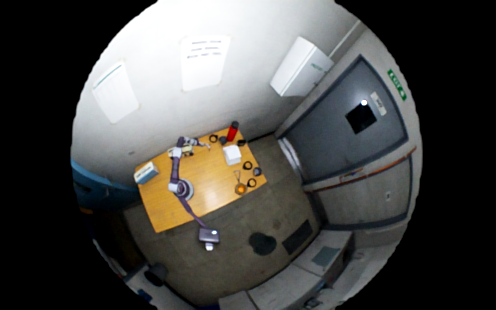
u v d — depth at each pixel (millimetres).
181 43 220
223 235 1315
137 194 741
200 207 775
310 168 1799
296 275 894
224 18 184
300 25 252
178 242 1062
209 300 615
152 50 165
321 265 787
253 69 555
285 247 1442
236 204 1538
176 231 1124
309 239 1601
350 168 1033
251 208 1575
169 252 929
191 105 597
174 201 723
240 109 926
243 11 165
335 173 1300
